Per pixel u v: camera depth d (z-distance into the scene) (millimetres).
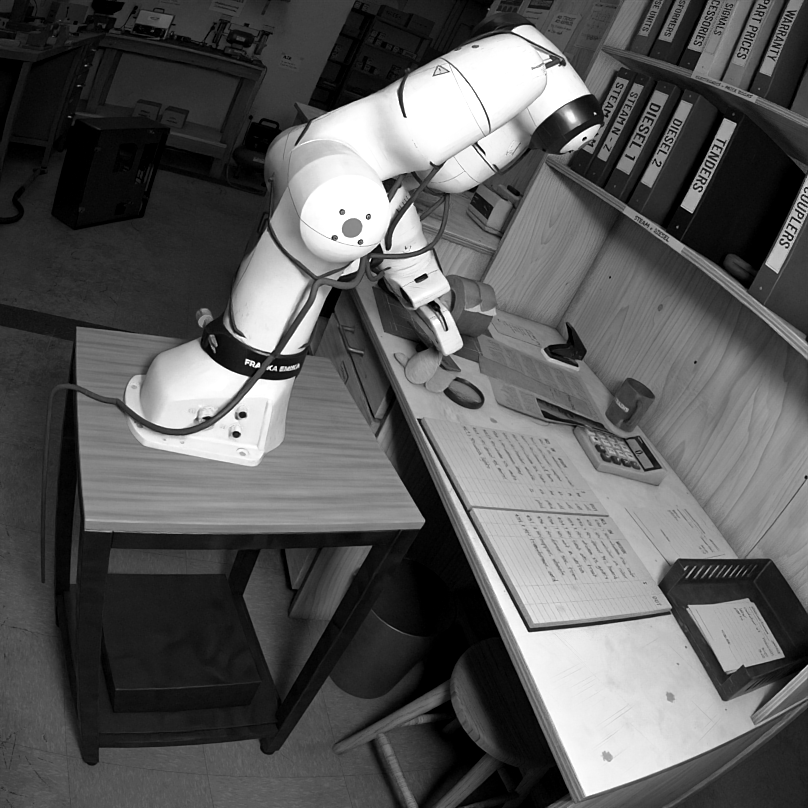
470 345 1373
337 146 630
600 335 1606
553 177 1490
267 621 1481
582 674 681
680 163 1100
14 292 2100
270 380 752
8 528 1309
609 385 1545
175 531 648
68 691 1059
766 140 951
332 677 1407
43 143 3131
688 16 1043
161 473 691
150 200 3425
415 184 957
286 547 746
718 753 767
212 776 1063
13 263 2256
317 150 616
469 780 938
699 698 710
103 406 735
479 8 8289
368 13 7615
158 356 764
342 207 576
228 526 678
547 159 1450
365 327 1348
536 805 1147
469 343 1381
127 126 2668
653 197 1134
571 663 691
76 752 948
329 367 1061
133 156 2903
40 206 2788
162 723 983
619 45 1300
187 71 4162
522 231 1562
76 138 2536
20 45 1985
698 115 1041
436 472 928
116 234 2874
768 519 1053
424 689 1497
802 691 702
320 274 666
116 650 968
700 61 1008
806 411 1015
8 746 863
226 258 3161
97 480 635
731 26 927
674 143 1075
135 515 622
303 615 1527
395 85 633
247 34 3764
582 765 560
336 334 1511
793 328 872
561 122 701
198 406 729
